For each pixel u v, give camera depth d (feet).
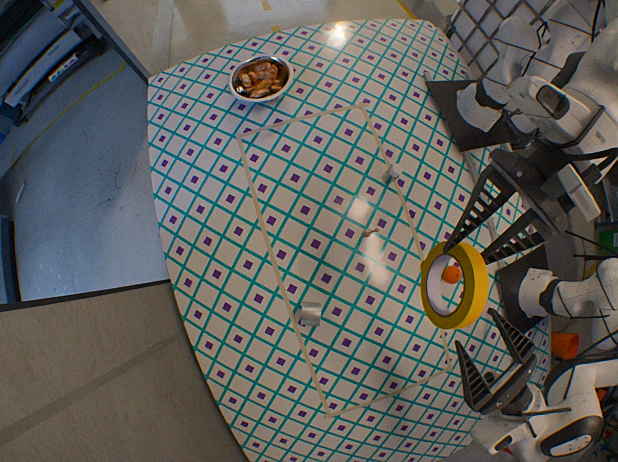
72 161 4.388
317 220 2.100
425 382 2.007
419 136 2.201
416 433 1.952
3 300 3.051
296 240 2.081
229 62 2.216
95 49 4.162
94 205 4.325
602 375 0.520
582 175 0.329
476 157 2.211
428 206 2.144
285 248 2.073
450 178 2.176
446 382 2.010
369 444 1.932
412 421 1.966
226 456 2.840
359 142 2.172
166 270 4.285
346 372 1.999
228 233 2.067
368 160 2.159
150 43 3.589
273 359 1.990
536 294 1.786
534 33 0.910
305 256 2.073
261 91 1.897
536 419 0.572
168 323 3.135
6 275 3.418
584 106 0.291
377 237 2.105
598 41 0.187
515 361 0.788
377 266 2.085
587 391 0.492
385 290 2.070
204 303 2.010
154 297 3.012
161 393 2.322
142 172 4.425
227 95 2.178
